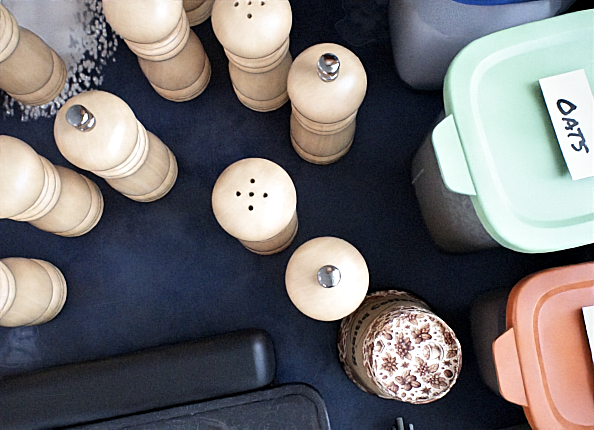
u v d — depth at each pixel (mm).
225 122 474
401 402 442
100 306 453
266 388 382
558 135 290
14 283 378
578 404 320
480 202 288
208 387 372
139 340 449
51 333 450
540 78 300
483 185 288
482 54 298
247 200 334
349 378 431
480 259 458
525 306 324
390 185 466
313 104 347
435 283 455
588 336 320
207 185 467
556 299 328
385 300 397
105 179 423
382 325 339
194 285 455
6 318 396
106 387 372
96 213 451
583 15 301
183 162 469
